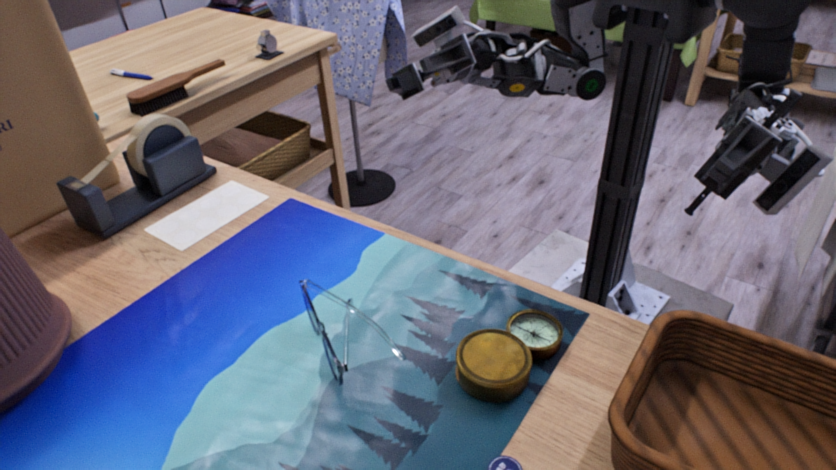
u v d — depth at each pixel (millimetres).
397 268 753
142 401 602
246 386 613
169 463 545
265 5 3456
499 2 3373
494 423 565
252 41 1635
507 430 558
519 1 3300
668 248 2186
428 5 4762
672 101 3172
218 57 1545
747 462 515
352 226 831
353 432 563
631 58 929
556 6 990
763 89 822
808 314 1892
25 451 562
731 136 662
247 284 741
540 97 3281
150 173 867
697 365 596
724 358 577
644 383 566
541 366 618
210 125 1441
